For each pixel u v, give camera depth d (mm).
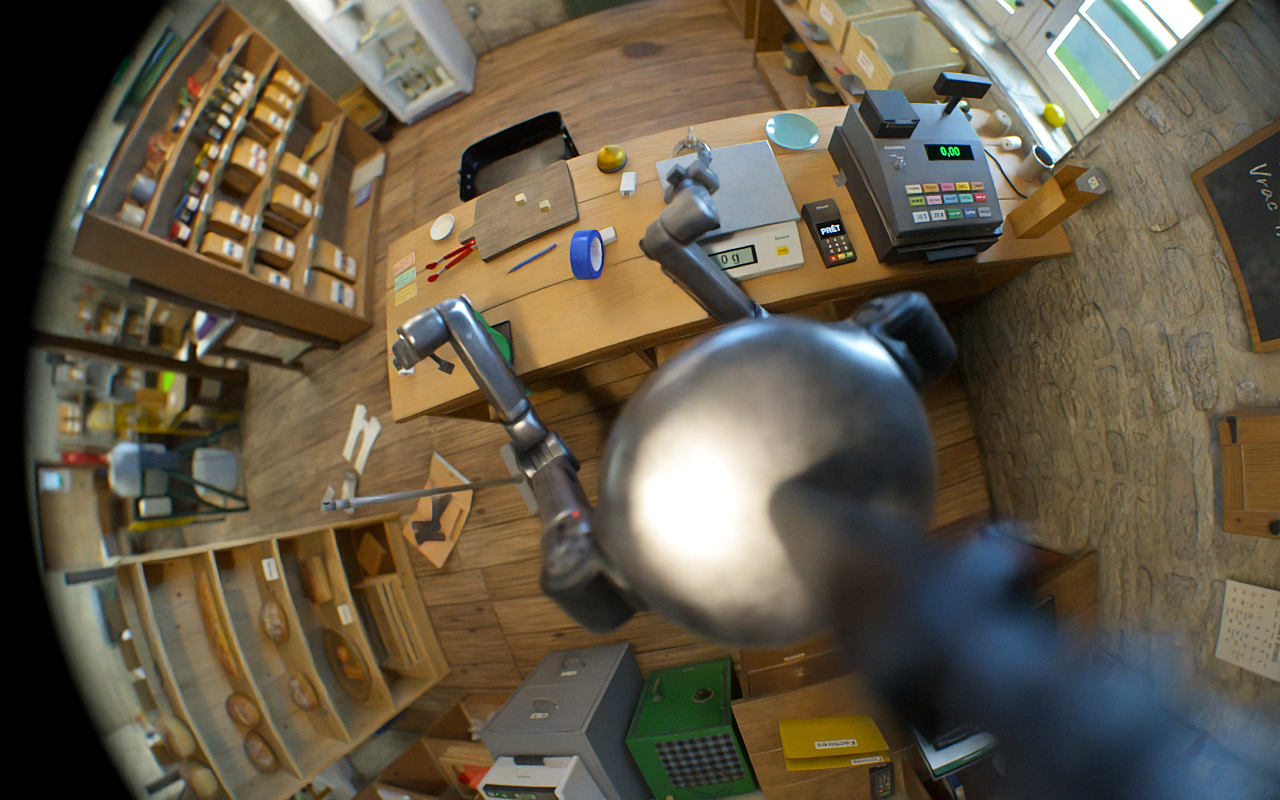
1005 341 1397
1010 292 1277
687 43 1951
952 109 692
